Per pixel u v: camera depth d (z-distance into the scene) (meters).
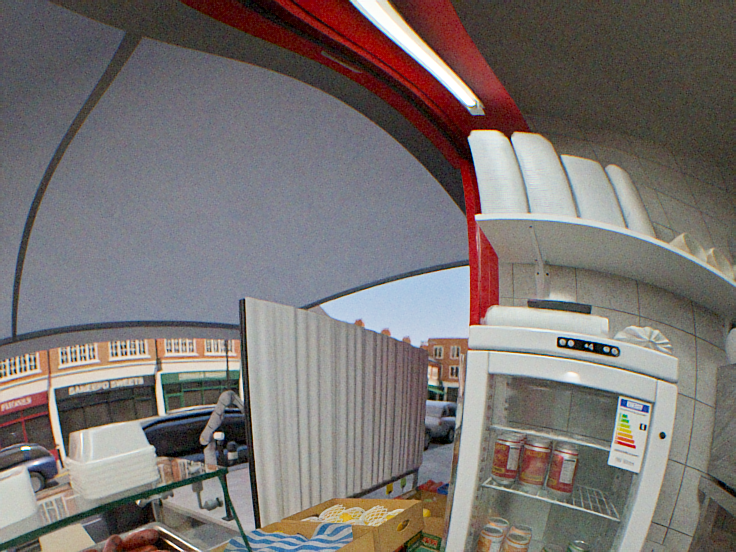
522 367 0.494
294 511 1.557
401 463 2.386
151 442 3.346
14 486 0.295
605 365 0.404
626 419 0.406
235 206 0.962
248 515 1.658
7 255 0.536
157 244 1.115
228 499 0.483
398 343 1.900
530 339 0.460
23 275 0.783
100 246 0.922
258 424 1.219
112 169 0.412
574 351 0.417
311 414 1.463
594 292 0.539
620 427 0.420
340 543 0.833
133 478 0.401
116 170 0.430
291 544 0.923
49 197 0.360
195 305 2.126
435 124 0.323
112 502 0.349
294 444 1.419
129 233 0.921
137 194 0.649
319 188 0.903
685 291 0.293
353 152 0.638
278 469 1.384
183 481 0.422
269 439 1.291
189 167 0.590
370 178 0.828
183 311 2.188
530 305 0.499
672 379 0.309
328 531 0.942
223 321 2.674
